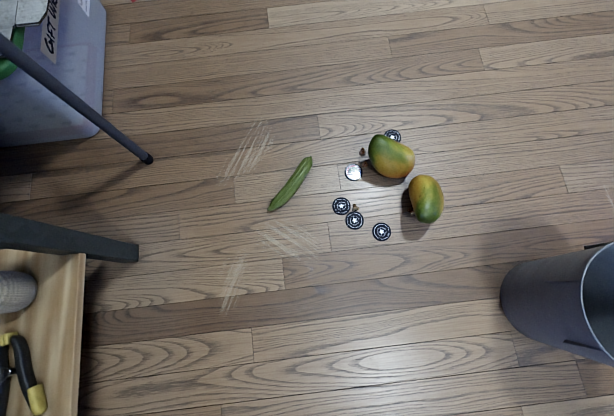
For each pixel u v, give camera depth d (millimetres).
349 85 953
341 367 762
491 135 904
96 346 786
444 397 741
